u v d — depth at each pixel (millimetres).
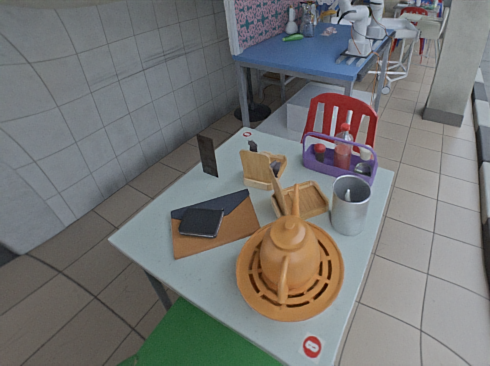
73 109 1555
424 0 4855
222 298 639
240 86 1955
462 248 1534
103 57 1651
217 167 1050
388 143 2440
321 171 1007
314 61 1718
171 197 920
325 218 843
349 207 726
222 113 2850
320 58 1767
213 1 2384
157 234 793
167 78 2145
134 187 1986
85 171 1700
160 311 1257
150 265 706
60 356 1194
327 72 1564
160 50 2028
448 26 2303
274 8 2177
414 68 4049
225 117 2854
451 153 2309
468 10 2170
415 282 1379
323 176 1002
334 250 668
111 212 1777
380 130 2622
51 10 1371
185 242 752
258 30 2052
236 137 1223
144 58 1924
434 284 1362
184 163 2223
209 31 2427
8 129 1354
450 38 2339
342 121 1447
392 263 1481
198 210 812
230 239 764
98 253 1513
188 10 2168
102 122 1747
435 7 4386
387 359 1104
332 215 798
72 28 1453
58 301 1338
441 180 2032
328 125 1499
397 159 2248
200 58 2405
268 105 3084
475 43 2259
